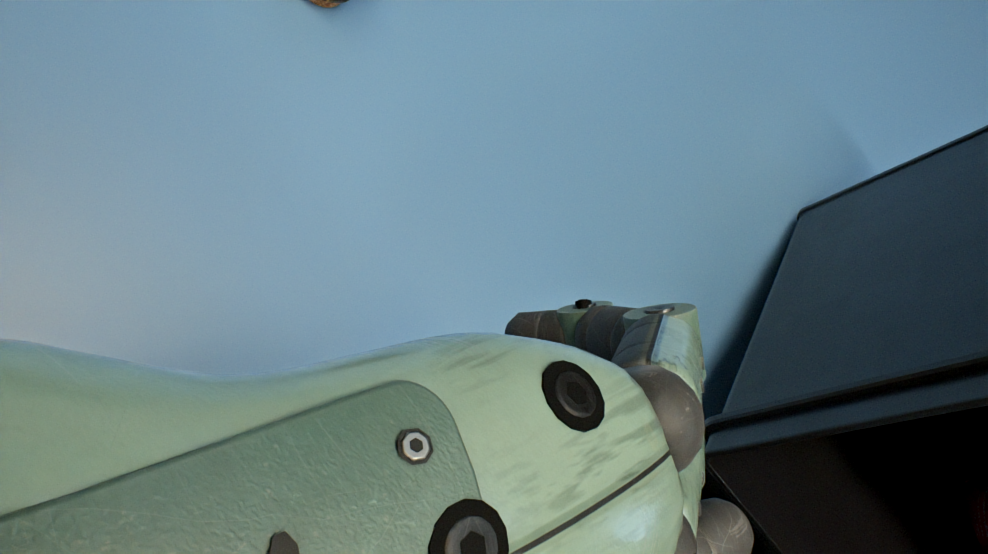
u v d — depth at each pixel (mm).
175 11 221
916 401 192
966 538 341
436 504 60
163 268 203
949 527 334
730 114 348
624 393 81
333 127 239
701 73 343
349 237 234
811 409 220
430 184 254
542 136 285
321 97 240
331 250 230
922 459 341
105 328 193
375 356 71
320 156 235
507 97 280
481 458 65
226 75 225
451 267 251
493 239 262
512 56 286
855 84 412
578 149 293
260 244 219
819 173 375
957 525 340
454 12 276
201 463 53
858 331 237
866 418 200
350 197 237
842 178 384
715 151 336
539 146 283
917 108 442
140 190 205
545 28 298
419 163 253
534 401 72
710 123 339
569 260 278
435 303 244
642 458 78
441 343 75
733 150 343
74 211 195
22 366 54
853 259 277
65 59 202
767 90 367
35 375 54
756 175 348
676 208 314
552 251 275
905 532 308
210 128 219
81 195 197
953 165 283
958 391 185
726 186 335
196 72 220
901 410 193
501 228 265
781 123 367
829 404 216
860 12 432
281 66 235
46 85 198
